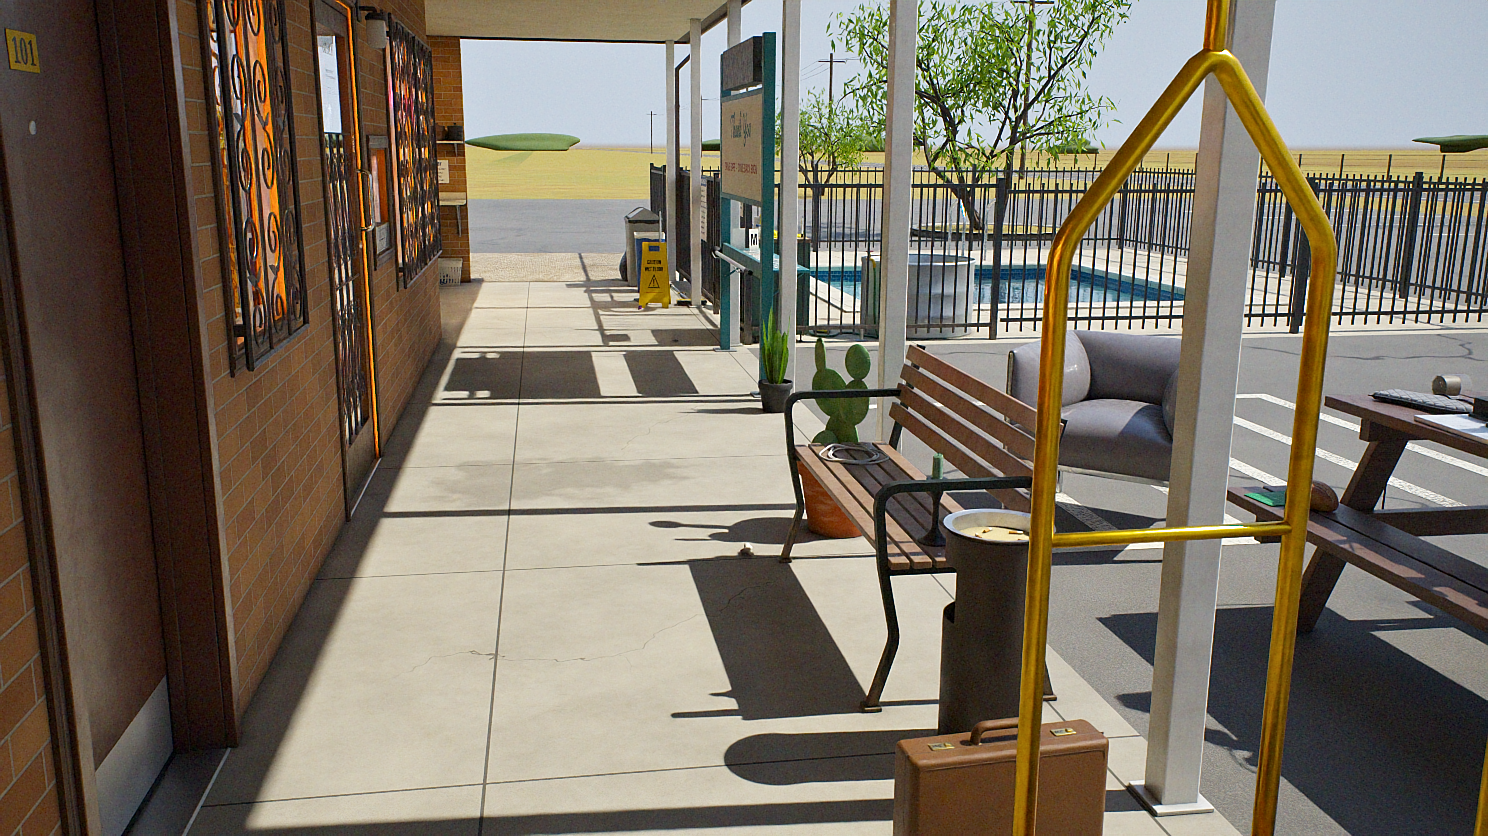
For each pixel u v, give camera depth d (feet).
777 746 10.061
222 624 9.768
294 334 12.244
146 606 9.282
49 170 7.724
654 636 12.299
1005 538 9.663
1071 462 15.096
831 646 12.080
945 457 12.484
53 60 7.853
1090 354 16.582
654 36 41.626
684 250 43.852
